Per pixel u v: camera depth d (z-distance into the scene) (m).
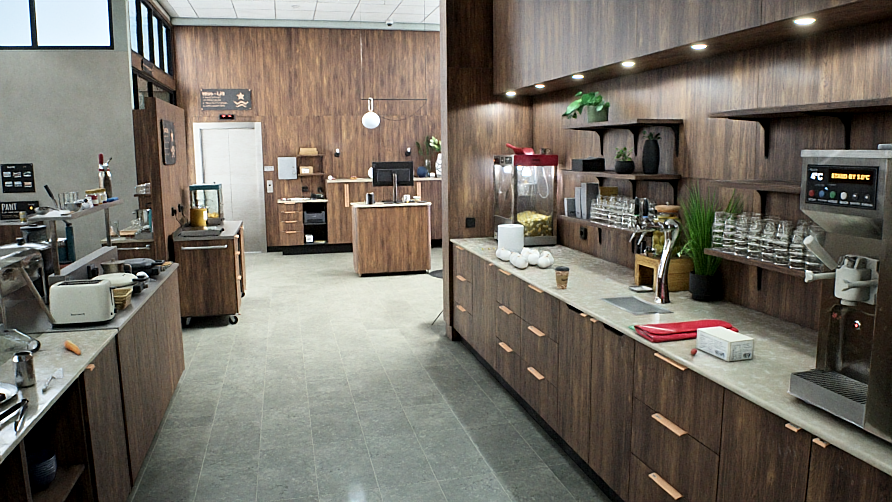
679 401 2.476
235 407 4.416
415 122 11.615
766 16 2.443
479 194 5.795
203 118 10.764
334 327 6.431
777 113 2.580
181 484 3.371
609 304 3.285
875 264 1.762
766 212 3.018
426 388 4.754
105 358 2.805
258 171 11.082
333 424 4.134
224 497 3.245
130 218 7.551
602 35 3.722
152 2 8.802
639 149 4.094
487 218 5.844
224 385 4.838
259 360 5.422
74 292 3.011
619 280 3.880
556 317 3.604
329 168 11.372
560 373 3.583
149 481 3.399
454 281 5.782
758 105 3.032
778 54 2.885
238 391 4.715
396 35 11.322
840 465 1.728
